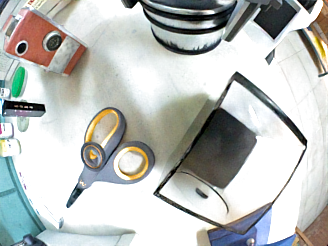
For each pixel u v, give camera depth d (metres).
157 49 0.145
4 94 0.188
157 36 0.132
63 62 0.133
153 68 0.146
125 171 0.150
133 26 0.150
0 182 0.137
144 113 0.147
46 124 0.175
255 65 0.126
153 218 0.145
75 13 0.173
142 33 0.148
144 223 0.147
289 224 0.103
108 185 0.154
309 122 0.706
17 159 0.207
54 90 0.172
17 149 0.186
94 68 0.158
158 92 0.145
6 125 0.182
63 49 0.120
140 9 0.150
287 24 0.173
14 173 0.209
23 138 0.195
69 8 0.178
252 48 0.126
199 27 0.089
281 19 0.179
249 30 0.249
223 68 0.133
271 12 0.188
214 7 0.067
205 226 0.134
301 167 0.713
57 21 0.183
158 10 0.079
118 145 0.152
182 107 0.140
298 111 0.741
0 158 0.173
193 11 0.070
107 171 0.140
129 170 0.149
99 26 0.160
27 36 0.065
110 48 0.155
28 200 0.211
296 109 0.745
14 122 0.207
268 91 0.124
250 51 0.127
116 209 0.153
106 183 0.155
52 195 0.178
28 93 0.190
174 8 0.071
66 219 0.174
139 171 0.148
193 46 0.121
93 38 0.161
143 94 0.147
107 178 0.140
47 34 0.086
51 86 0.174
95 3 0.165
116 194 0.153
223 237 0.109
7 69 0.178
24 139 0.194
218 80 0.134
